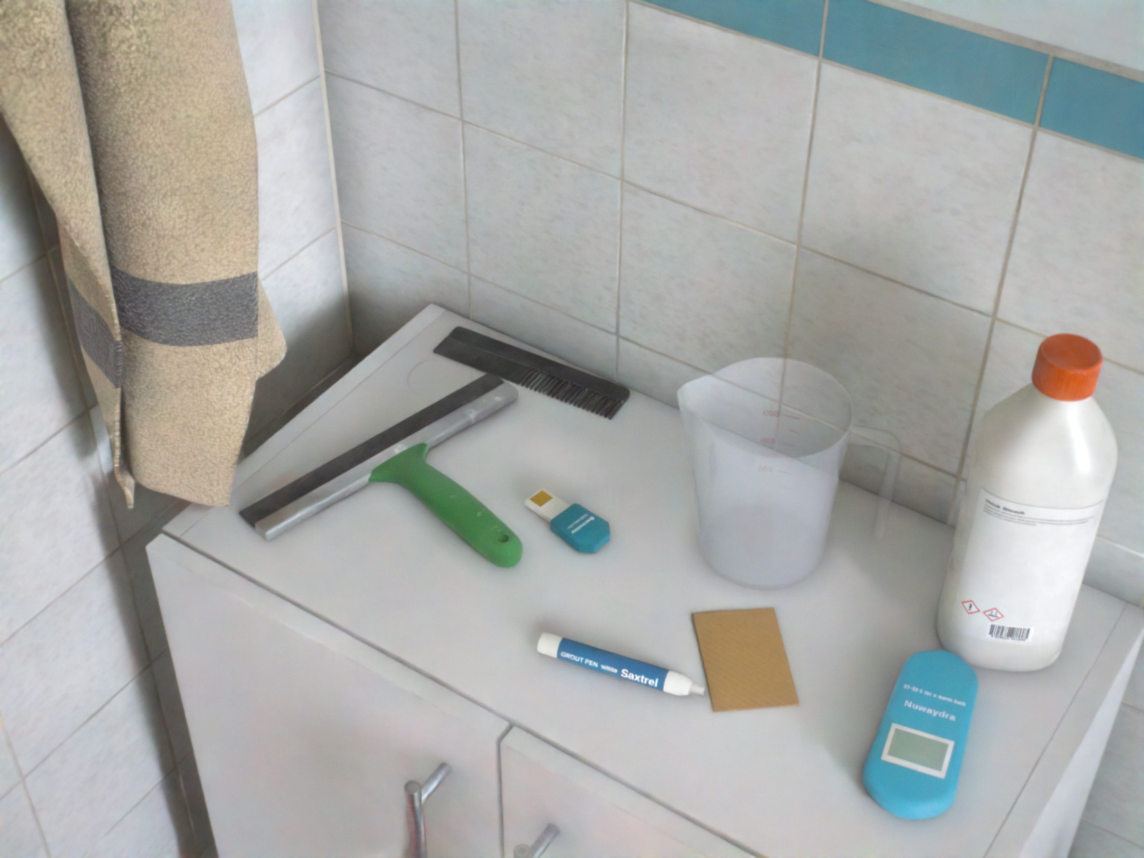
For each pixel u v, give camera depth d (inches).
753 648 47.29
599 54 48.42
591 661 46.44
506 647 47.37
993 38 41.13
